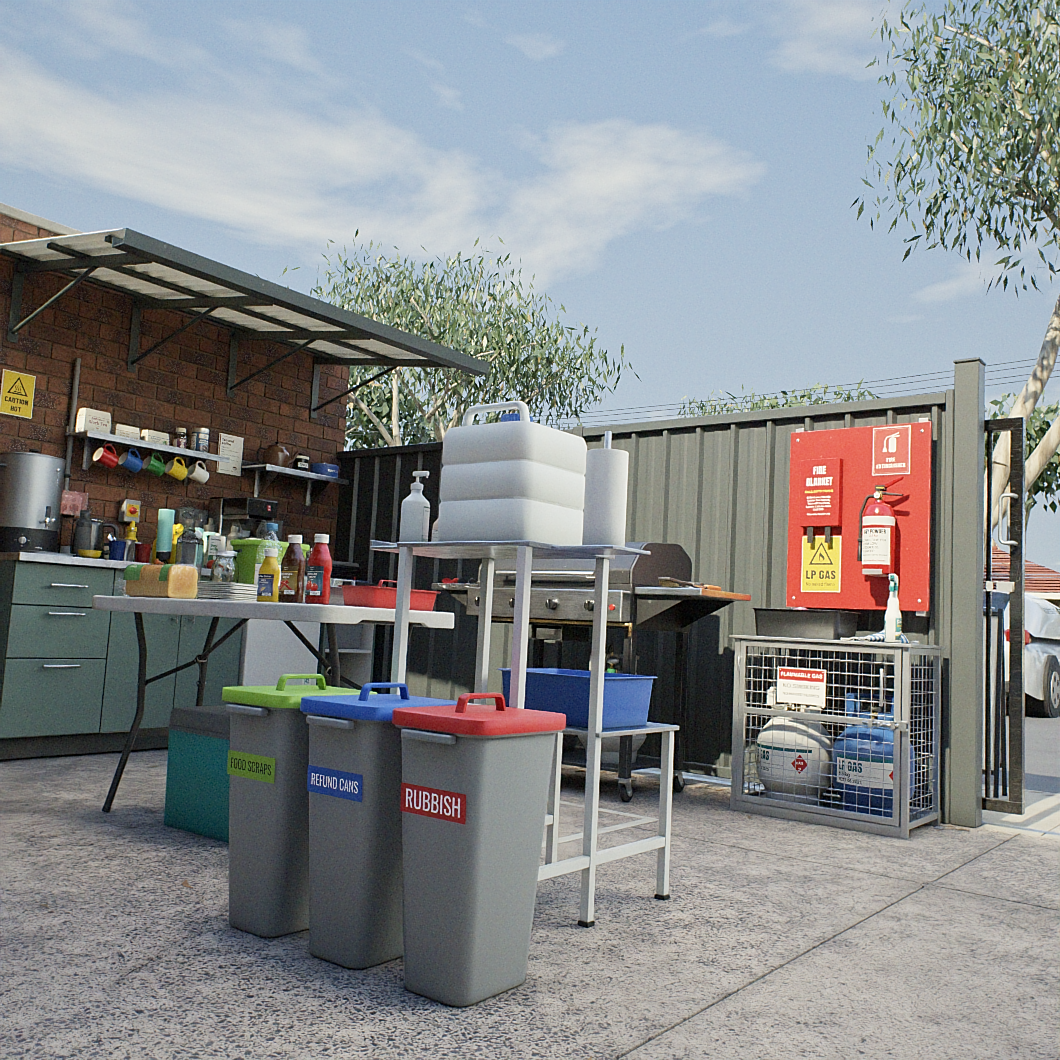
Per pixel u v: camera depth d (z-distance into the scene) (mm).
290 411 6352
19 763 4423
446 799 1898
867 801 3901
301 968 2032
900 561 4252
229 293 5038
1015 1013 2000
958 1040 1845
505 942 1946
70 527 5214
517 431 2364
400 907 2112
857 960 2273
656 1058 1691
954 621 4168
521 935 1985
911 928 2555
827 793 4415
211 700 5185
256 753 2251
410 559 2484
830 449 4493
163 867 2768
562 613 4354
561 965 2129
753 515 4811
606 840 3417
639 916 2525
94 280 5195
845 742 3980
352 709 2044
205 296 5159
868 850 3490
